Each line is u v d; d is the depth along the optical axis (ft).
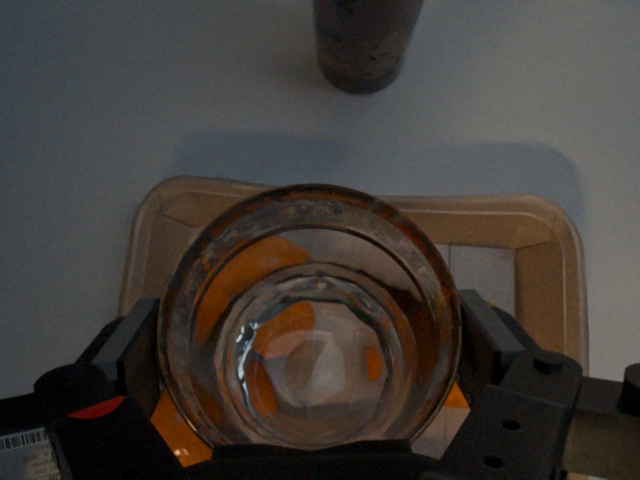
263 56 1.162
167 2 1.197
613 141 1.099
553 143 1.102
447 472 0.218
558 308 0.924
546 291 0.958
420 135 1.114
